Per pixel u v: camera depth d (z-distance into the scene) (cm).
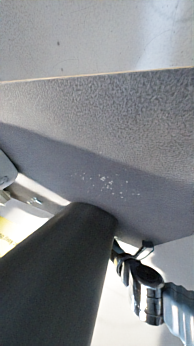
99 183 18.2
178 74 6.4
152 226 23.0
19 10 52.2
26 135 15.8
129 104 8.4
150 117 8.5
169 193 13.9
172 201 14.8
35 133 14.8
